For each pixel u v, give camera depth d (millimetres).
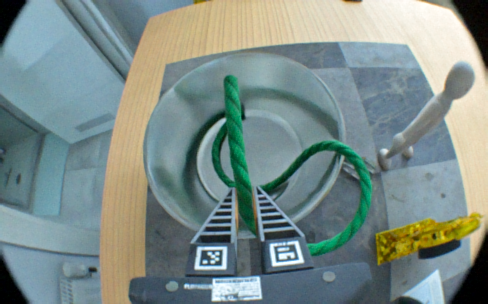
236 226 145
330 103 262
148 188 371
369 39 415
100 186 1354
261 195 166
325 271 87
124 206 369
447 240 146
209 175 359
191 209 269
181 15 561
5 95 849
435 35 394
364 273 84
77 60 891
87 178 1402
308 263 102
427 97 336
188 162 349
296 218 217
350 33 430
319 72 398
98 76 1037
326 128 275
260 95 360
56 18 631
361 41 416
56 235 481
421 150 305
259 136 369
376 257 264
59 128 1339
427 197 275
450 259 222
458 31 389
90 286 474
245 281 87
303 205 229
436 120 185
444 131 305
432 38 392
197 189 331
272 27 471
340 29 439
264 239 130
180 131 341
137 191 375
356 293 77
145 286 85
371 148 327
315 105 293
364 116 349
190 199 293
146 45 534
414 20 424
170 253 322
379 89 362
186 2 856
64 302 394
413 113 332
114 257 335
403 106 341
